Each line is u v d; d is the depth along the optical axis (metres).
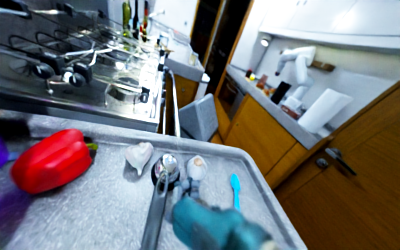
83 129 0.329
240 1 2.239
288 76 1.851
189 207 0.176
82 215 0.243
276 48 2.105
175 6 2.714
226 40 2.499
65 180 0.249
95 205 0.257
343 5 1.227
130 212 0.265
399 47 0.960
